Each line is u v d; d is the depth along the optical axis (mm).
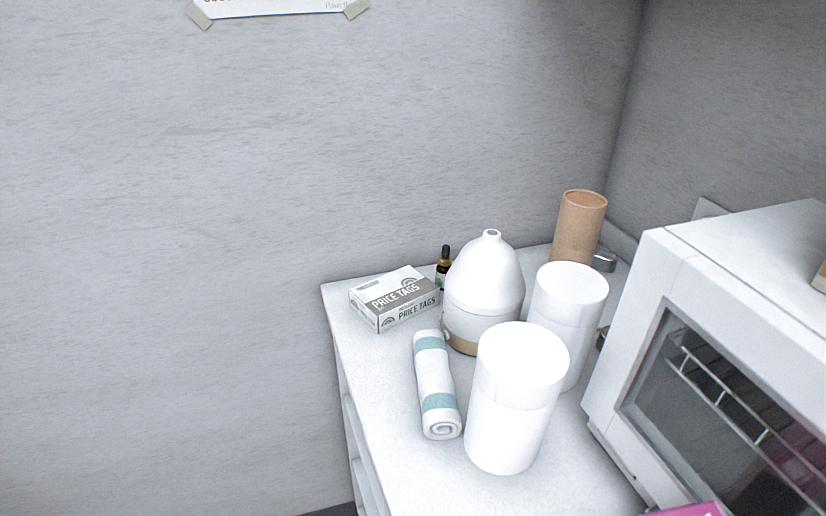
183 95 525
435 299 695
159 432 803
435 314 686
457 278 571
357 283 750
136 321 665
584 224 680
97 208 554
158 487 887
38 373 644
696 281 298
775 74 495
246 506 1028
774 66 494
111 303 633
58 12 422
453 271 583
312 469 1029
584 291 495
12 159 479
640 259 350
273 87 561
